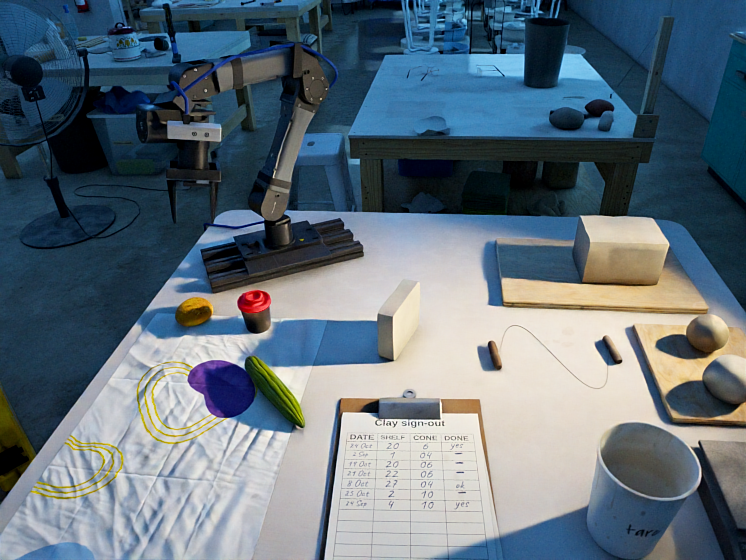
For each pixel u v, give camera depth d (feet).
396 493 2.506
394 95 8.846
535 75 8.848
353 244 4.255
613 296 3.649
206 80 3.270
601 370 3.147
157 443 2.809
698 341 3.129
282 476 2.625
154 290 9.127
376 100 8.642
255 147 14.641
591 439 2.741
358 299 3.811
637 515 2.025
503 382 3.098
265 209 3.899
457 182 9.509
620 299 3.619
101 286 9.283
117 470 2.673
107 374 3.257
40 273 9.704
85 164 13.521
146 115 3.114
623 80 19.161
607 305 3.579
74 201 12.215
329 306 3.754
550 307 3.638
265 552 2.307
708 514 2.344
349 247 4.207
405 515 2.412
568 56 10.846
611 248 3.601
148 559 2.287
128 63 11.773
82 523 2.435
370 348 3.379
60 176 13.493
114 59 12.214
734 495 2.270
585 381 3.079
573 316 3.571
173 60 11.497
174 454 2.748
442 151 7.319
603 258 3.648
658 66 6.472
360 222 4.753
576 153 7.122
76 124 12.919
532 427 2.821
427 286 3.914
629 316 3.550
